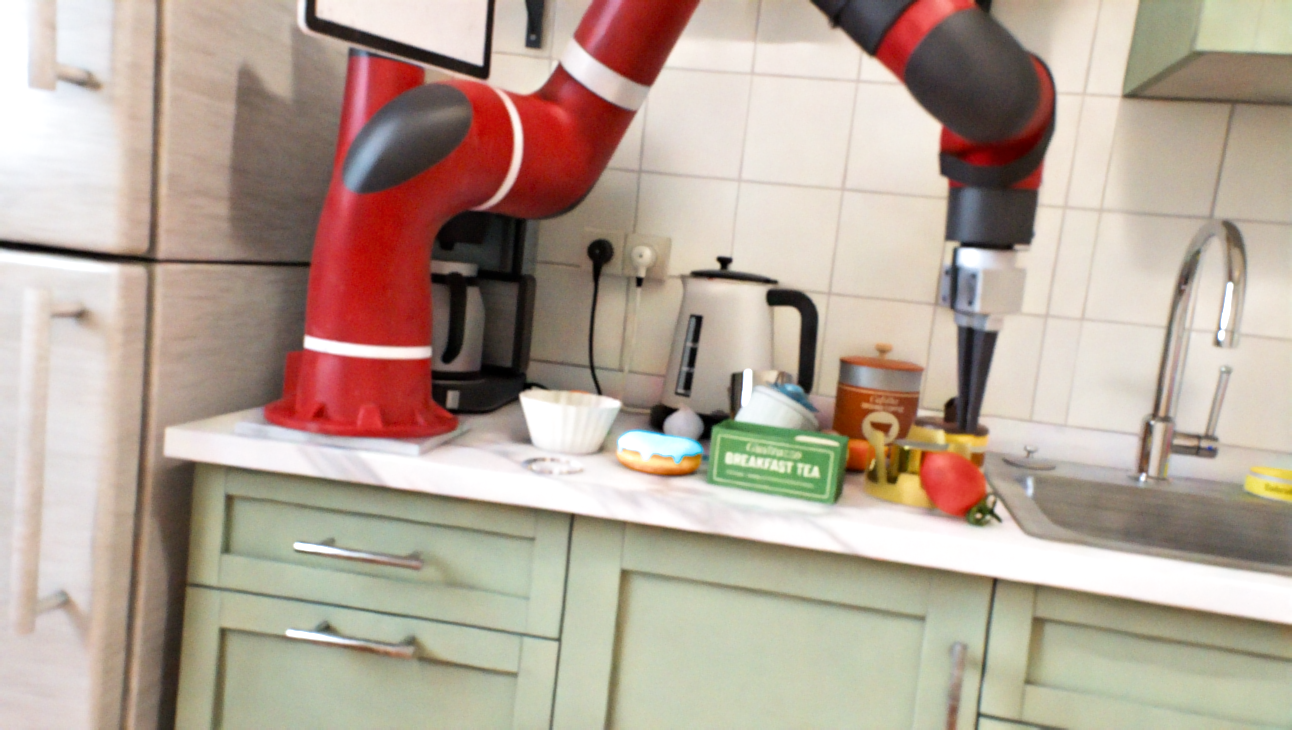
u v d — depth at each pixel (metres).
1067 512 1.423
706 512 1.059
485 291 1.566
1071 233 1.550
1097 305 1.554
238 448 1.136
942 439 1.232
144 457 1.195
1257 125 1.499
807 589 1.082
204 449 1.143
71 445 1.136
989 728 1.066
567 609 1.127
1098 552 1.034
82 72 1.083
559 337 1.692
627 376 1.663
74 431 1.134
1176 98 1.517
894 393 1.444
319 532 1.175
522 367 1.598
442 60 1.212
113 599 1.166
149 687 1.252
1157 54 1.371
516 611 1.137
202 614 1.198
